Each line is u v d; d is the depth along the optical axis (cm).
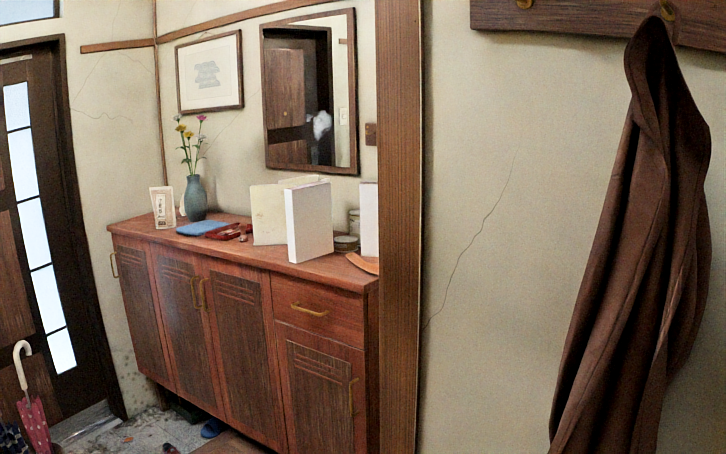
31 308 221.8
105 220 231.5
